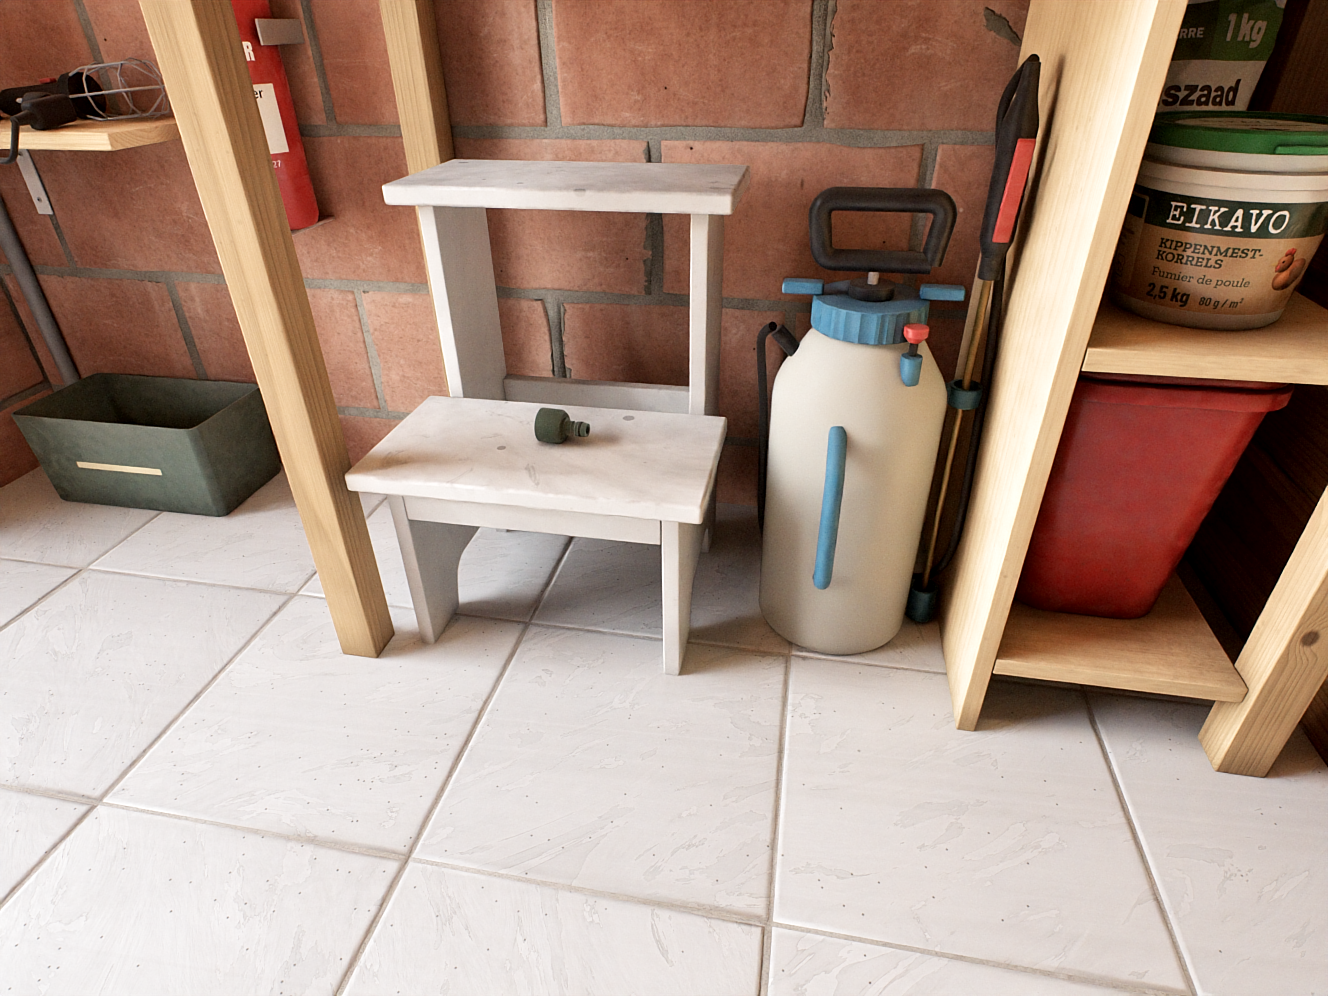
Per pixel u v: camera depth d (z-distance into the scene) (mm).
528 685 842
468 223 884
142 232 1101
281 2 907
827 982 578
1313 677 661
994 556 696
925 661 867
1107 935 606
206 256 1102
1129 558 729
